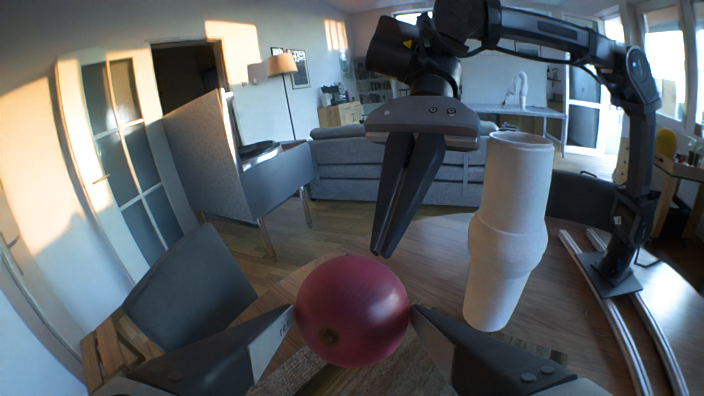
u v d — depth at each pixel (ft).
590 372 0.671
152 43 4.411
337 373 1.048
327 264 0.509
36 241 2.178
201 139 4.697
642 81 0.483
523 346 0.960
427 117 0.701
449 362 0.265
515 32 0.669
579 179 1.868
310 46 11.764
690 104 2.261
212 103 4.050
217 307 1.878
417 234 2.051
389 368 1.041
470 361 0.220
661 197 2.967
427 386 0.918
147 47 4.194
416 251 1.852
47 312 1.507
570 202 1.963
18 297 0.878
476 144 0.658
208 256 1.976
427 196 7.272
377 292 0.443
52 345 1.184
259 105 9.073
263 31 8.439
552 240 1.630
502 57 11.774
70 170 3.046
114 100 3.668
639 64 0.453
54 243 2.657
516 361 0.185
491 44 0.759
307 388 0.979
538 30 0.623
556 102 12.061
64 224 2.947
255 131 9.069
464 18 0.670
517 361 0.185
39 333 1.010
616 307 0.898
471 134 0.654
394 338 0.437
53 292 2.434
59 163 2.735
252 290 2.412
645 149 0.648
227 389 0.188
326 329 0.416
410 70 0.871
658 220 3.083
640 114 0.602
